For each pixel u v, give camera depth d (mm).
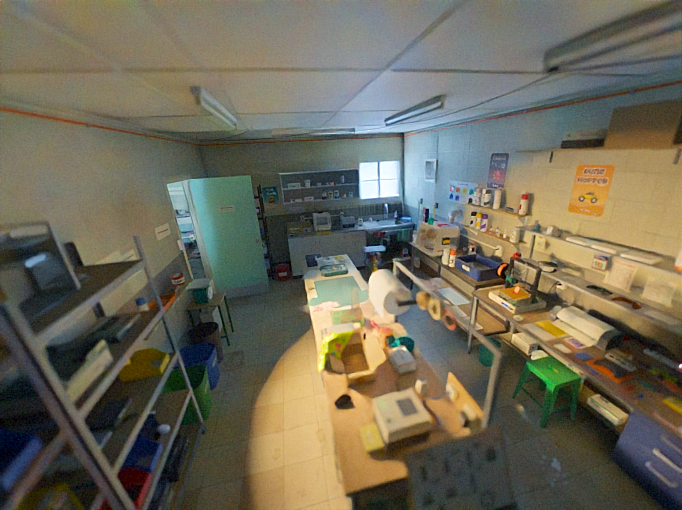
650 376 1643
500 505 1067
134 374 1739
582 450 1996
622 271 1992
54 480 1187
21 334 903
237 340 3494
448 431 1317
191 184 3852
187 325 3162
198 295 3154
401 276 5064
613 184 1979
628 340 1958
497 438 1096
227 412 2482
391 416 1238
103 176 2022
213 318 3253
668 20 826
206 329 3168
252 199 4135
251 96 1717
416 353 1849
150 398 1600
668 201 1695
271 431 2284
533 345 2712
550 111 2372
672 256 1709
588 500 1707
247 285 4578
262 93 1658
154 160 2868
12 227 1076
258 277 4581
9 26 730
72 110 1750
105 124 2118
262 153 4793
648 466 1432
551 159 2416
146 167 2681
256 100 1836
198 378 2539
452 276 4243
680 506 1341
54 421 1049
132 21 756
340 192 5331
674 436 1315
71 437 1036
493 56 1219
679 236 1665
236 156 4717
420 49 1095
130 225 2290
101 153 2030
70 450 1316
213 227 4125
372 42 1003
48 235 1206
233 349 3328
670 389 1526
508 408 2365
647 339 1893
